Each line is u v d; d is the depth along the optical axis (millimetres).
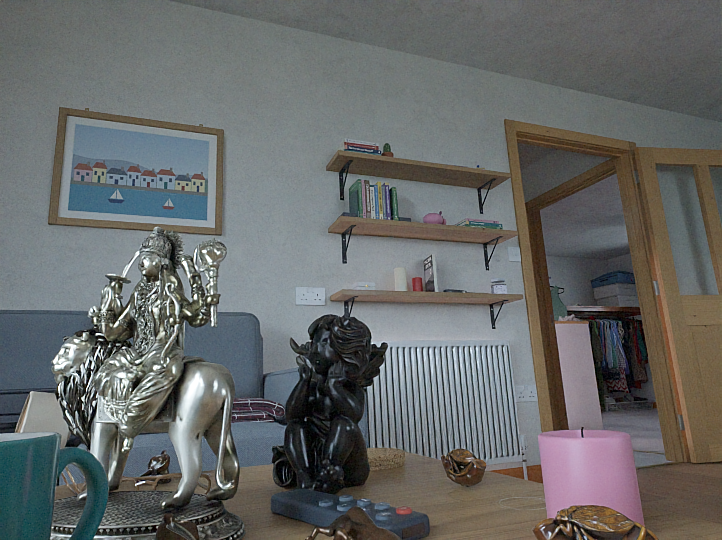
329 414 566
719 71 3216
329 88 2652
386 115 2746
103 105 2205
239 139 2401
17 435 276
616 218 6174
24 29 2157
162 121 2262
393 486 563
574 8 2606
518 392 2639
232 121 2409
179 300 440
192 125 2309
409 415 2302
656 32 2819
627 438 364
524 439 2501
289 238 2380
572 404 4211
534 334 2752
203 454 1164
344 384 587
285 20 2599
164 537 300
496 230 2601
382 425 2245
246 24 2557
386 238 2571
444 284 2635
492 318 2692
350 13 2570
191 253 2199
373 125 2700
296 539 383
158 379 396
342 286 2423
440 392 2382
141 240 2135
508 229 2876
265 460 1210
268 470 713
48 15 2207
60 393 452
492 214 2858
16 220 1982
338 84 2678
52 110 2124
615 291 7656
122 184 2151
